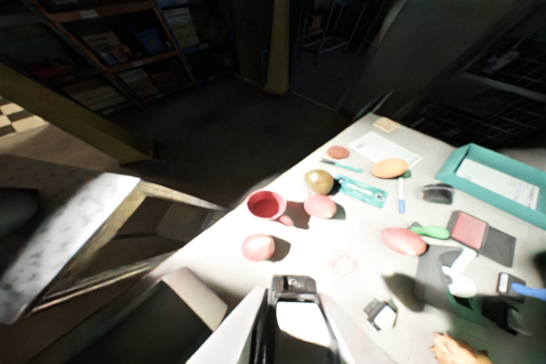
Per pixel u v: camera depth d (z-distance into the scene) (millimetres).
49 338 825
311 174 317
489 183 389
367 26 2606
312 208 290
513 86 584
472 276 287
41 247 276
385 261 296
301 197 361
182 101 1926
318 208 281
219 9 1732
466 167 414
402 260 298
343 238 316
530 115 801
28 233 287
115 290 938
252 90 2095
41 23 1192
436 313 258
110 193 333
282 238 313
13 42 1183
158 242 1083
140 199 373
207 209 1071
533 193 377
